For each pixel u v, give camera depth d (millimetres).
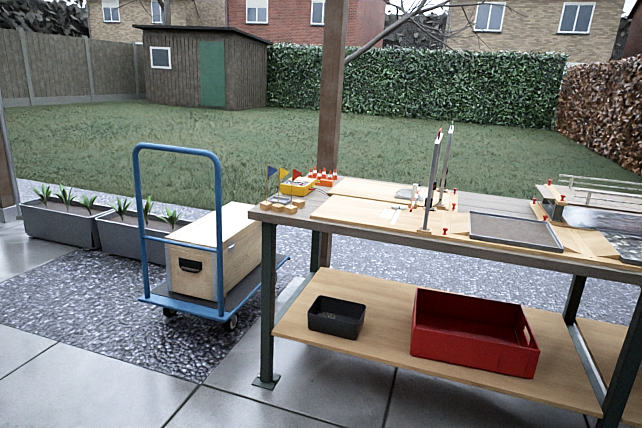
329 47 1981
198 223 2028
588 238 1275
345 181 1808
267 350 1587
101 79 12396
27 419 1419
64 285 2273
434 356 1430
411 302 1810
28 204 2834
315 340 1516
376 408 1549
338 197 1567
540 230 1316
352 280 1974
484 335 1579
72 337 1853
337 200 1529
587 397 1313
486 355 1381
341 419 1491
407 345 1517
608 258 1144
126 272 2452
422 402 1592
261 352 1599
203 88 12210
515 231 1294
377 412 1531
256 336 1928
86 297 2170
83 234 2663
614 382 1225
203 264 1822
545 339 1601
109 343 1827
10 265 2451
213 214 2164
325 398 1583
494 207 1596
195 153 1581
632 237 1300
